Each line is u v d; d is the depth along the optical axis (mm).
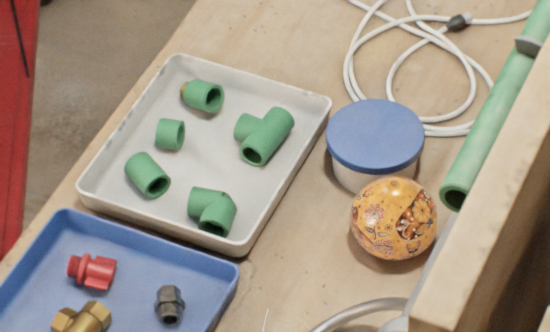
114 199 1421
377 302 1276
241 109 1500
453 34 1574
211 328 1299
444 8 1603
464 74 1532
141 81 1536
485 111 726
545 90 633
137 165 1412
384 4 1609
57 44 2762
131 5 2832
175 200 1419
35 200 2498
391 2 1611
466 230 581
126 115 1460
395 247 1325
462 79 1527
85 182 1412
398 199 1318
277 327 1317
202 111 1500
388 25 1572
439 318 552
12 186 2332
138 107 1475
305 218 1403
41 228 1364
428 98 1509
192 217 1403
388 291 1342
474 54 1552
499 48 1557
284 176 1436
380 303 1273
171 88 1522
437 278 565
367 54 1556
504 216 585
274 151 1459
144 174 1405
